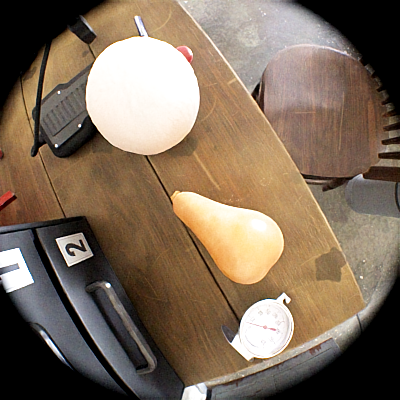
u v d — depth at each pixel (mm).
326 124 496
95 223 236
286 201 203
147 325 226
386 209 624
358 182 794
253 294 207
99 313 171
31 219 253
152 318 225
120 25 234
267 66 509
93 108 139
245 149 210
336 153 490
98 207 235
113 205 232
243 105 210
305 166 495
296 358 879
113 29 236
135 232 228
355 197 800
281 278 203
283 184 203
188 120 159
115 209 232
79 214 240
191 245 218
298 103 500
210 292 214
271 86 506
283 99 503
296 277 201
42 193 250
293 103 501
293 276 201
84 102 208
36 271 137
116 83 124
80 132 217
